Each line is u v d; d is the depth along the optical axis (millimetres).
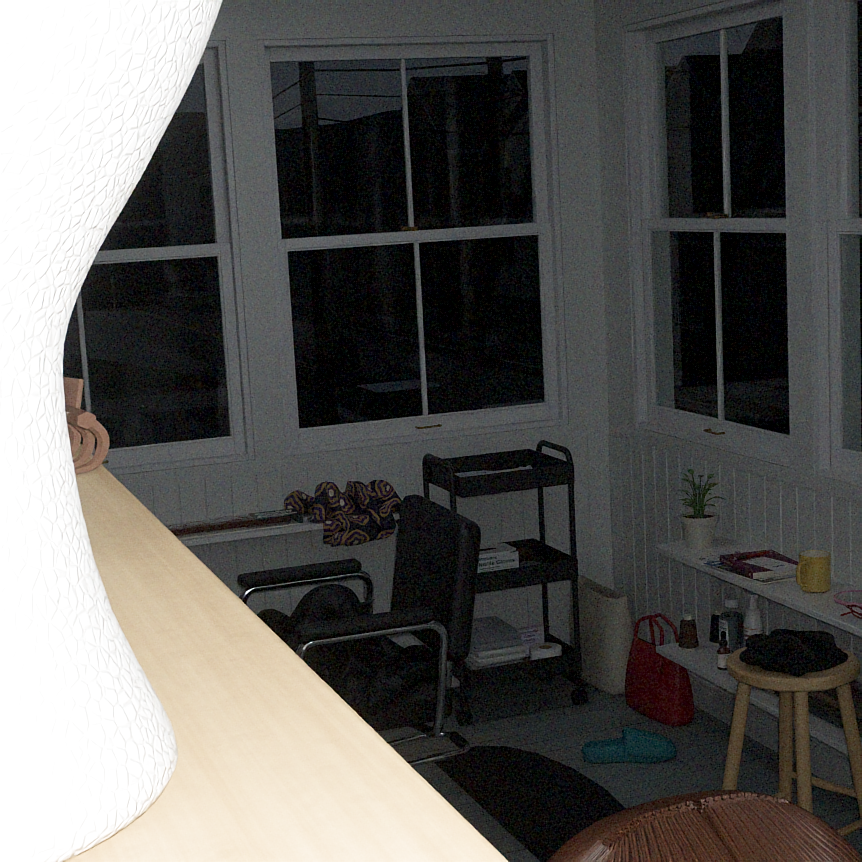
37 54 264
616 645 5047
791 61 4118
